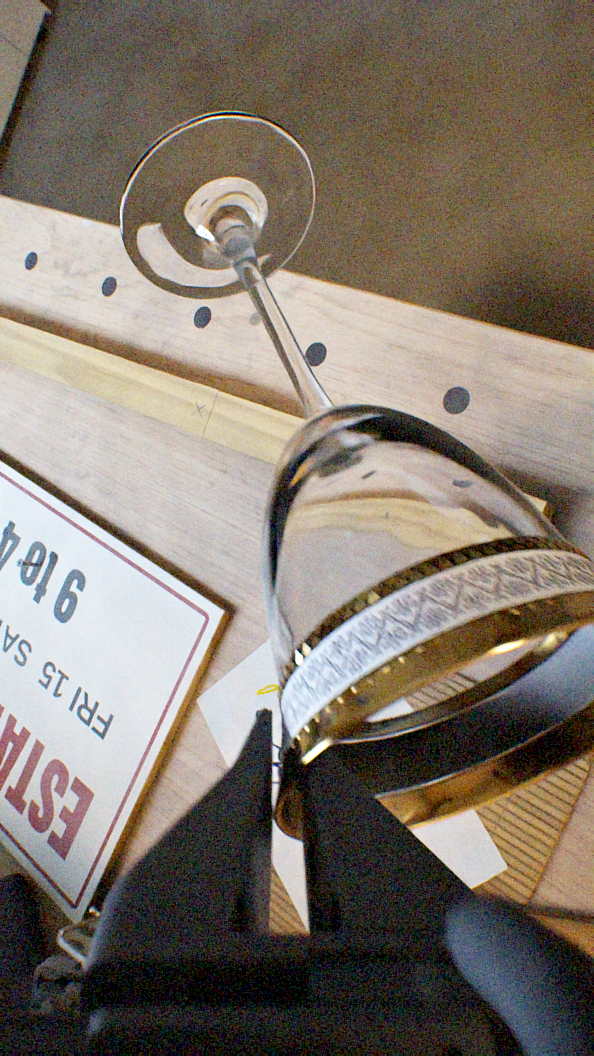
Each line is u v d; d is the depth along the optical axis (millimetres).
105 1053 104
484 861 506
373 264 1647
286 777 171
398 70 1675
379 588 174
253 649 622
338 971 114
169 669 650
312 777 164
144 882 131
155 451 702
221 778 163
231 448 635
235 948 116
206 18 1995
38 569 746
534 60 1517
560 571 171
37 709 721
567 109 1470
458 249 1550
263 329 656
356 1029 103
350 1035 103
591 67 1456
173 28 2053
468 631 156
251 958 114
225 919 122
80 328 774
